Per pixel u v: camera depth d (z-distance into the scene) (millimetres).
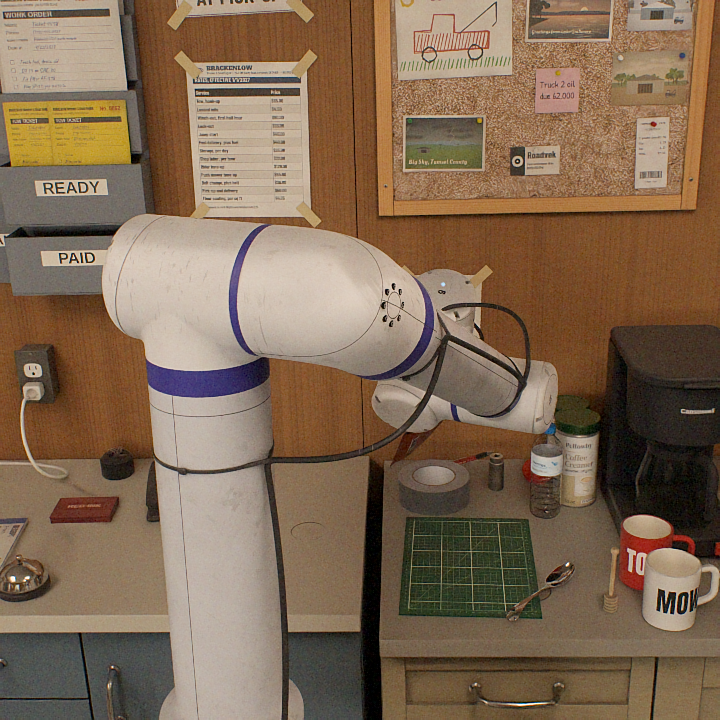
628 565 1608
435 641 1510
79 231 1920
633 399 1663
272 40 1789
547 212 1864
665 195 1845
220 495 957
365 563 1793
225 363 918
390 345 894
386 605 1595
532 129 1815
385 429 2049
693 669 1542
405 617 1563
